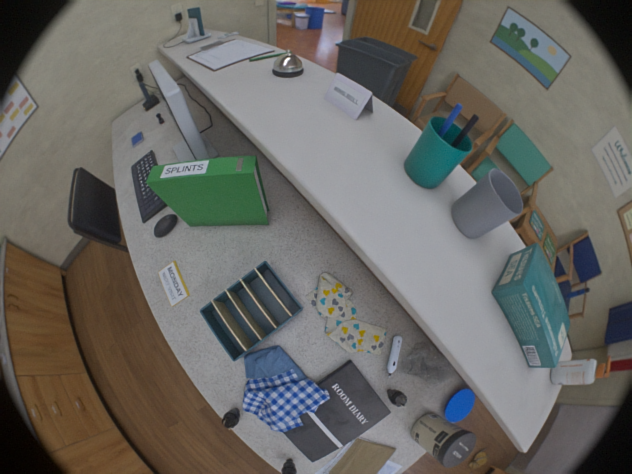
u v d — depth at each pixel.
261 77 0.415
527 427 0.154
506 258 0.290
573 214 0.890
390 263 0.265
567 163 0.774
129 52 0.527
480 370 0.215
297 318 0.526
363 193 0.302
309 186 0.297
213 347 0.471
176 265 0.538
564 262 1.123
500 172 0.232
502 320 0.246
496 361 0.220
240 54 0.472
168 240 0.564
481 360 0.221
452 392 0.465
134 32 0.437
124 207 0.586
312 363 0.485
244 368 0.461
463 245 0.288
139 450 0.610
